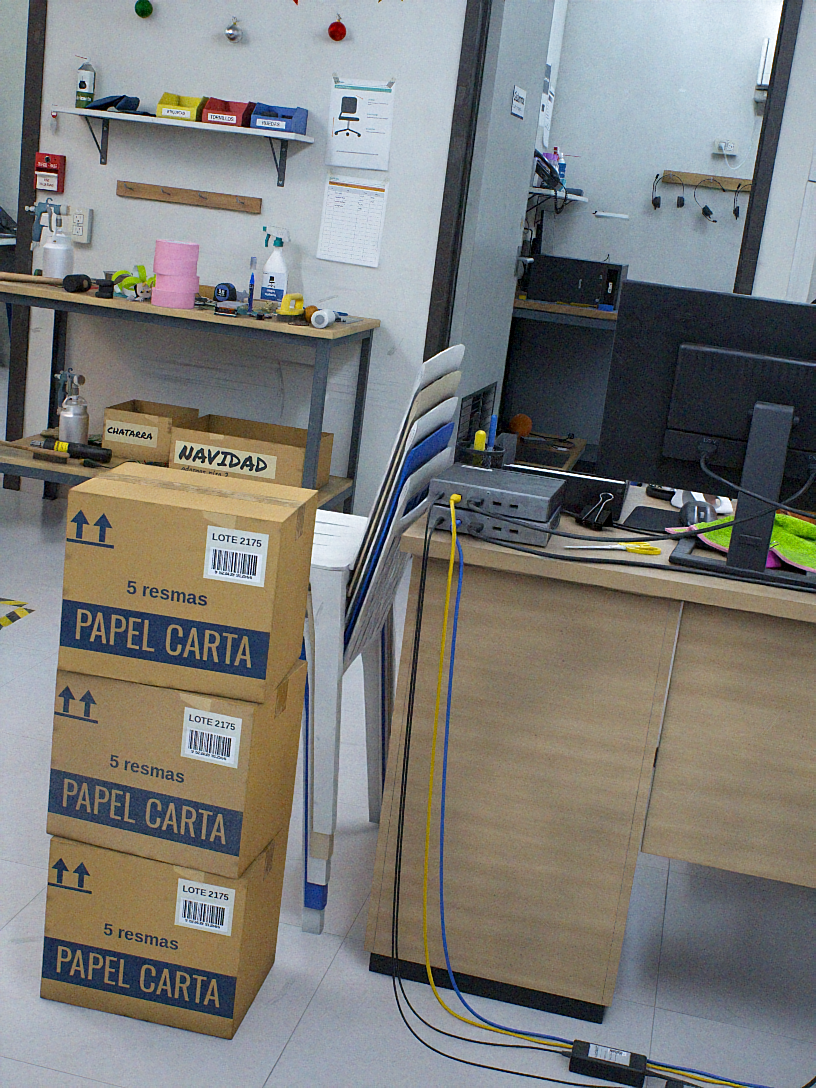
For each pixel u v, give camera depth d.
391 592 2.596
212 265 4.925
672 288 2.095
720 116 6.996
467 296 4.904
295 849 2.714
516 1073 2.094
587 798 2.167
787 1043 2.263
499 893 2.232
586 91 7.111
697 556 2.127
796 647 2.058
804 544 2.228
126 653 1.989
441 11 4.581
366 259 4.795
